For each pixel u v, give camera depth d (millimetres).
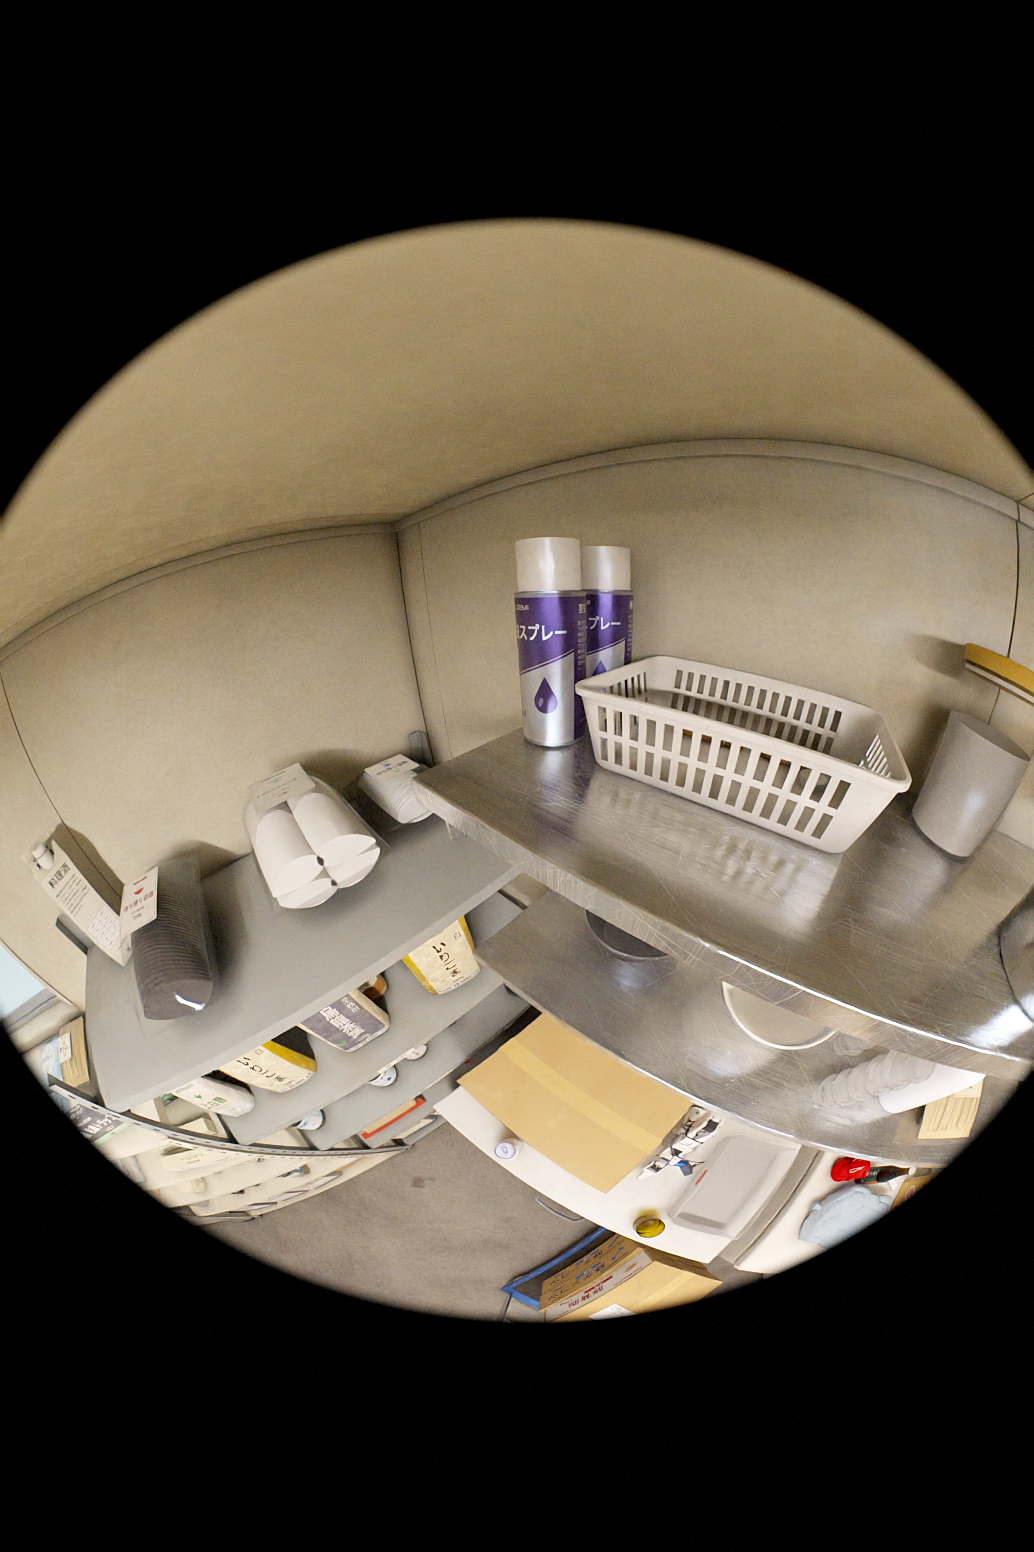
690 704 374
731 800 254
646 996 409
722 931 157
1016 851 117
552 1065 637
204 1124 249
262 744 598
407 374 113
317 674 641
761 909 164
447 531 532
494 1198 660
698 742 225
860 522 171
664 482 281
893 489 124
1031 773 106
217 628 446
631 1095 542
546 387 151
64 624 188
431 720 869
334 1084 456
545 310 57
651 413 182
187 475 127
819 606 248
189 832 508
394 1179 698
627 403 170
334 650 649
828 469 160
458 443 256
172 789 463
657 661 375
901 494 121
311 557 524
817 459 158
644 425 210
